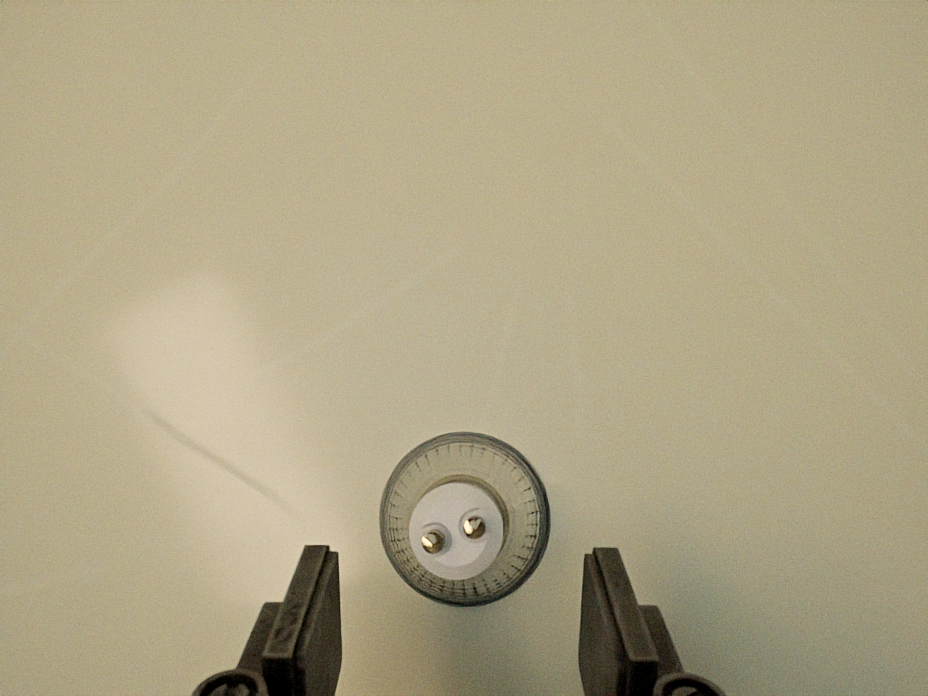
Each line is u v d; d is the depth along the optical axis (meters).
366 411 0.235
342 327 0.239
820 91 0.242
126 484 0.235
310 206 0.245
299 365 0.238
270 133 0.249
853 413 0.228
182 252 0.245
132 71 0.254
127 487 0.235
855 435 0.227
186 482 0.234
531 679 0.222
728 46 0.245
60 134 0.252
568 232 0.239
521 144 0.244
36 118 0.253
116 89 0.253
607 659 0.143
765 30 0.245
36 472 0.237
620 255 0.238
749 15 0.246
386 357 0.237
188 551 0.232
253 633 0.152
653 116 0.243
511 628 0.224
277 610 0.159
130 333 0.242
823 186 0.238
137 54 0.255
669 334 0.234
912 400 0.227
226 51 0.253
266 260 0.243
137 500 0.234
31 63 0.256
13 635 0.231
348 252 0.242
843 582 0.221
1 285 0.246
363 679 0.224
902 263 0.233
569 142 0.243
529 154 0.244
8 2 0.260
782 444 0.227
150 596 0.230
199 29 0.255
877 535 0.223
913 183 0.236
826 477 0.226
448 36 0.250
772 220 0.237
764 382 0.230
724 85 0.244
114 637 0.229
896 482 0.224
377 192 0.244
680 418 0.230
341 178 0.245
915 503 0.223
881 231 0.235
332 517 0.231
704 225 0.238
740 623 0.221
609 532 0.226
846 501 0.224
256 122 0.249
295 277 0.242
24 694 0.228
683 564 0.224
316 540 0.230
